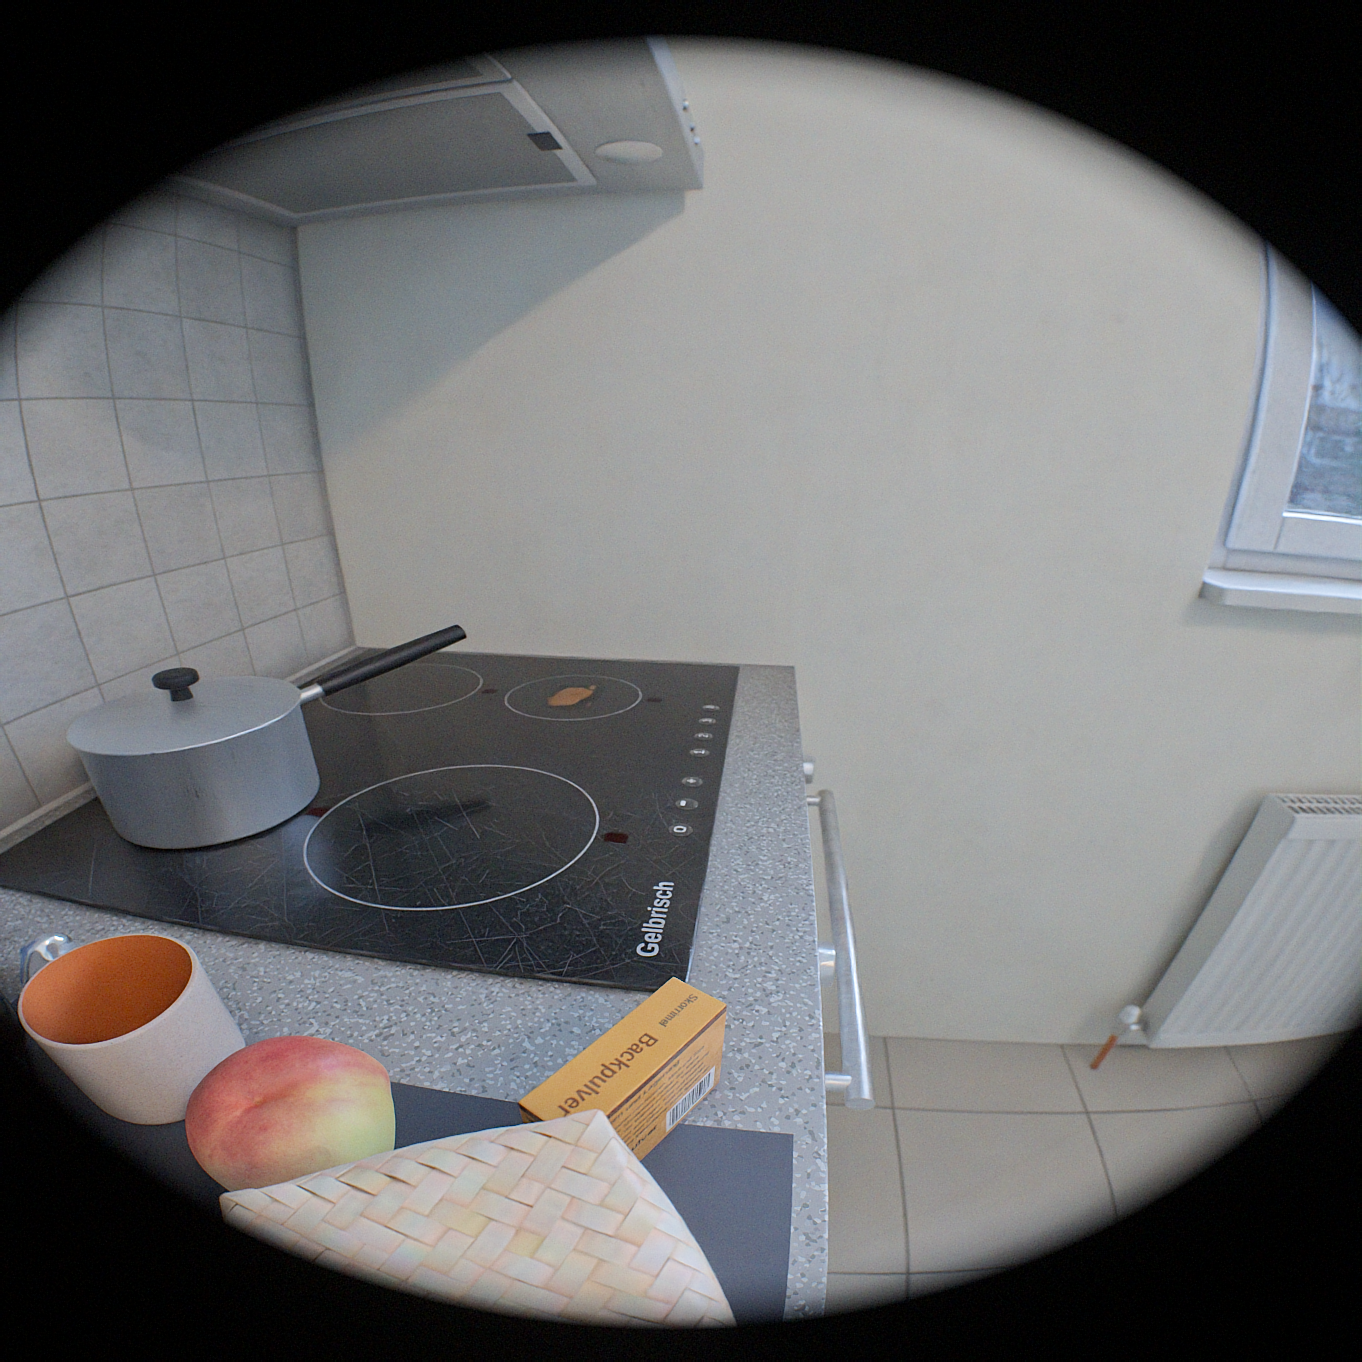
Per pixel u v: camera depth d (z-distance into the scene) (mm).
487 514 869
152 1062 240
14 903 399
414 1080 298
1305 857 832
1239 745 875
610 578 888
